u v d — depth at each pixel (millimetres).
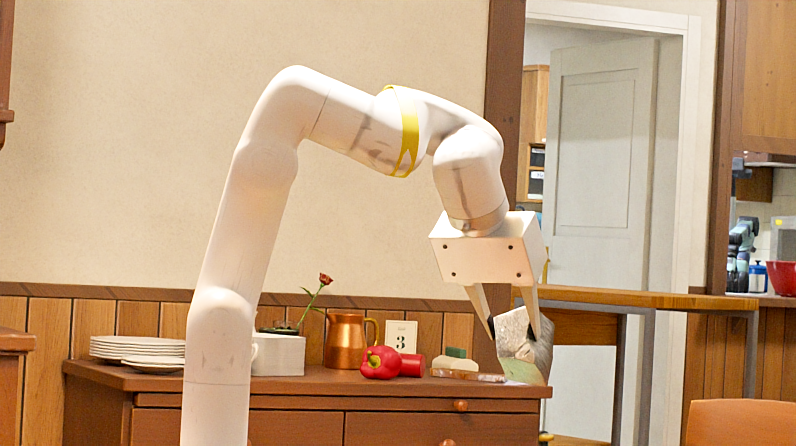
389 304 4651
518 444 4297
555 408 9097
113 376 3980
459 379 4358
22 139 4298
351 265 4618
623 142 8686
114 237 4385
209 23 4469
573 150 9075
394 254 4663
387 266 4656
